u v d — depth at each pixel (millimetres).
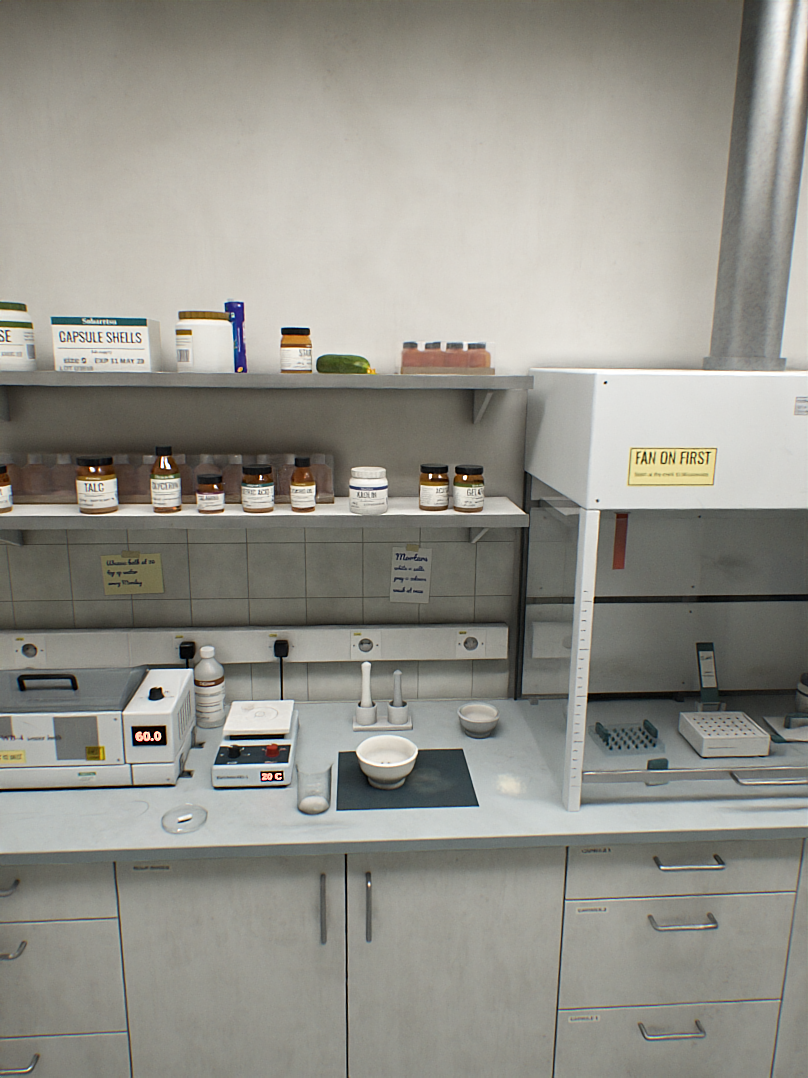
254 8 1699
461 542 1994
